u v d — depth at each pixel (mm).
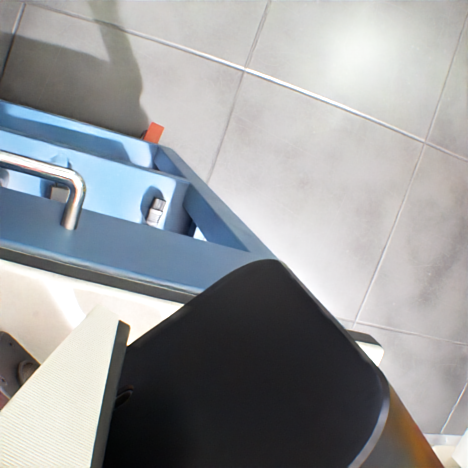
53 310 249
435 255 1340
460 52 1196
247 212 1183
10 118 889
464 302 1411
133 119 1067
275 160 1164
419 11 1142
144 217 678
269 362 57
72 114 1033
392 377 1422
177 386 64
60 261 271
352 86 1157
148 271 292
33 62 984
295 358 55
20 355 241
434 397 1489
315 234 1238
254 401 53
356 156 1208
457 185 1298
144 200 672
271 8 1066
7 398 205
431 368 1450
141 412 64
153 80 1054
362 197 1241
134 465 55
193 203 638
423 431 1521
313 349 54
